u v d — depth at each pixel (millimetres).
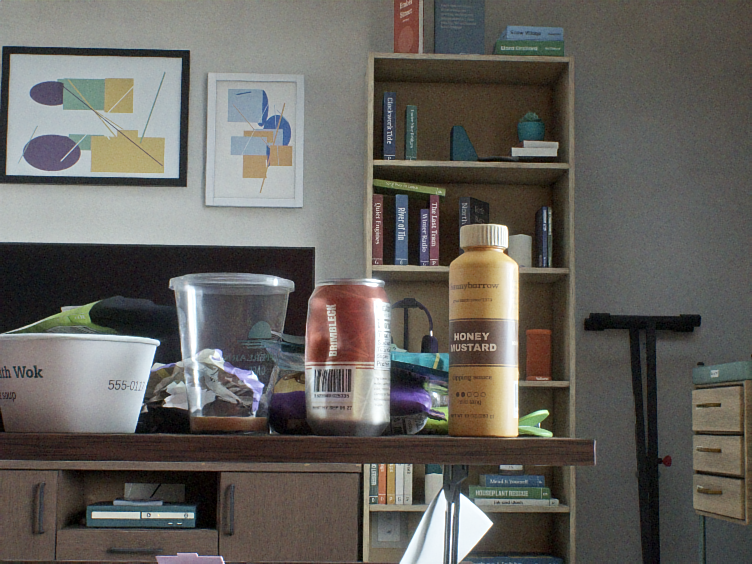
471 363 1109
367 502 4044
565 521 4139
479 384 1106
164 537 3861
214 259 4192
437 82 4460
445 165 4150
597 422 4411
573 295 4127
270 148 4422
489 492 4126
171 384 1165
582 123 4499
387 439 1061
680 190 4493
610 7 4539
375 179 4199
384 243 4409
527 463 1064
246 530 3873
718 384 3617
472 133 4455
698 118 4517
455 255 4416
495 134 4458
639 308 4451
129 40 4458
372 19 4500
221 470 3880
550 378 4187
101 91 4415
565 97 4245
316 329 1101
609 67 4520
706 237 4482
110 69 4422
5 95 4393
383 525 4347
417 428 1200
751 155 4514
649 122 4509
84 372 1070
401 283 4400
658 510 4254
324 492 3892
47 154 4389
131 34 4460
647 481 4261
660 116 4512
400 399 1158
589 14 4533
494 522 4343
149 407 1165
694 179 4498
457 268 1125
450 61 4200
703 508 3695
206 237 4411
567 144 4199
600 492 4391
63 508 3910
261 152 4420
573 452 1066
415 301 4218
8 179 4370
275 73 4469
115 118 4409
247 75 4433
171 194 4418
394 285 4398
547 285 4420
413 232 4417
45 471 3864
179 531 3876
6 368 1081
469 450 1063
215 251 4194
